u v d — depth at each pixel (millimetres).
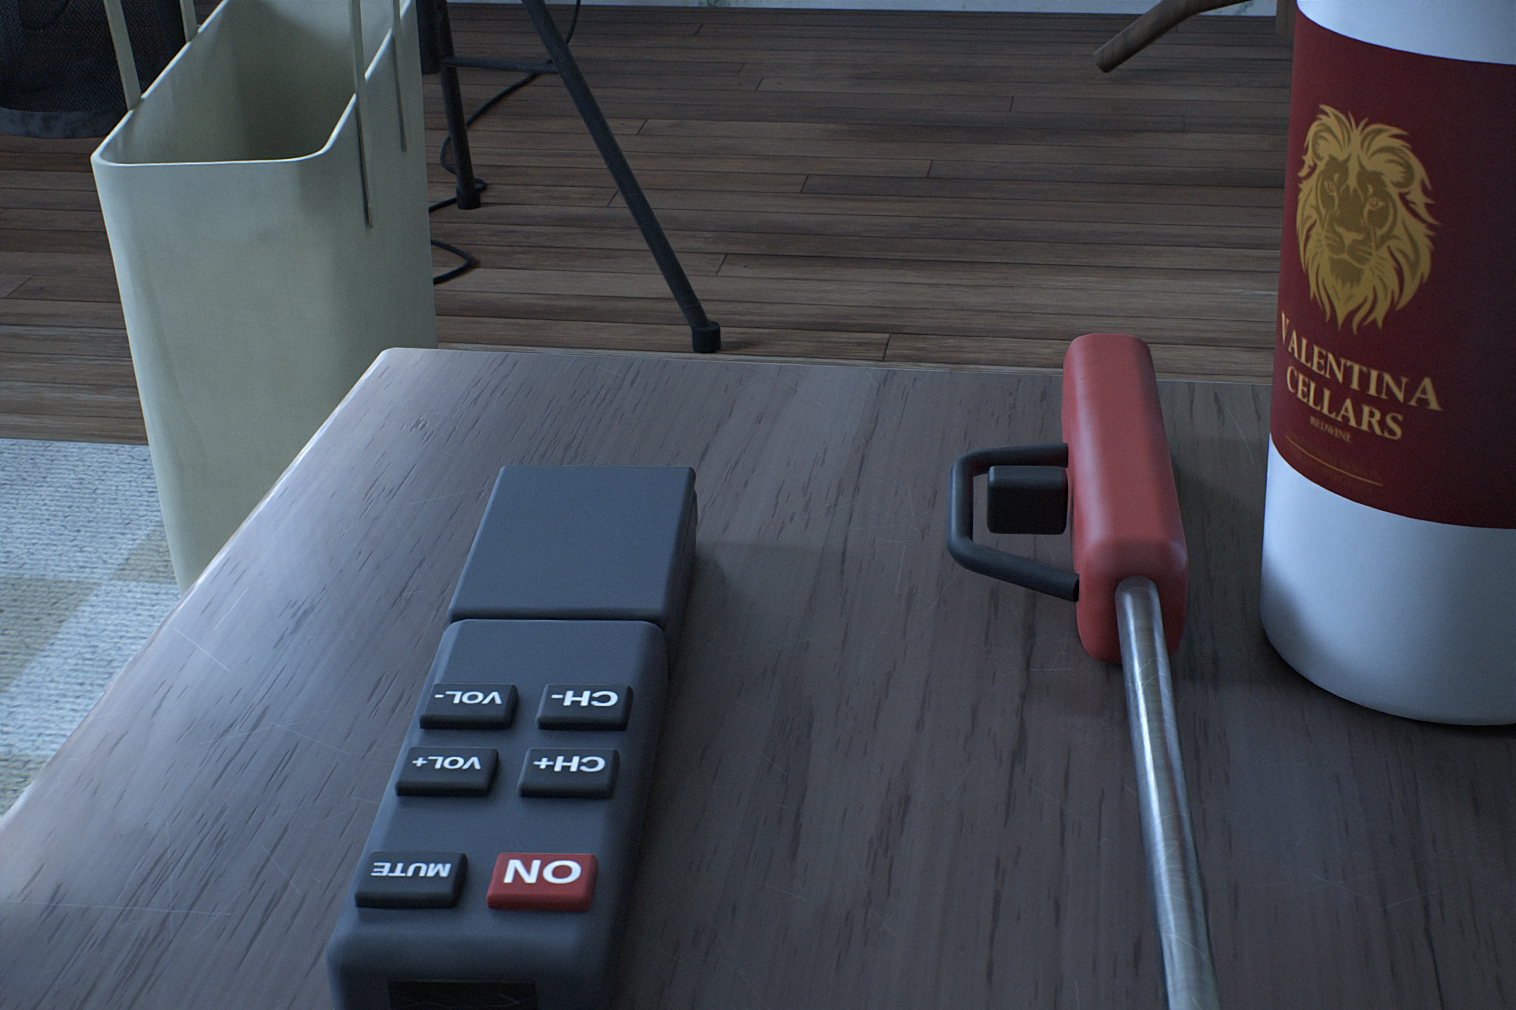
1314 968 367
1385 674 428
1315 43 395
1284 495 437
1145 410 499
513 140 2260
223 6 1364
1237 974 366
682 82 2440
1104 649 450
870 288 1858
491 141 2259
